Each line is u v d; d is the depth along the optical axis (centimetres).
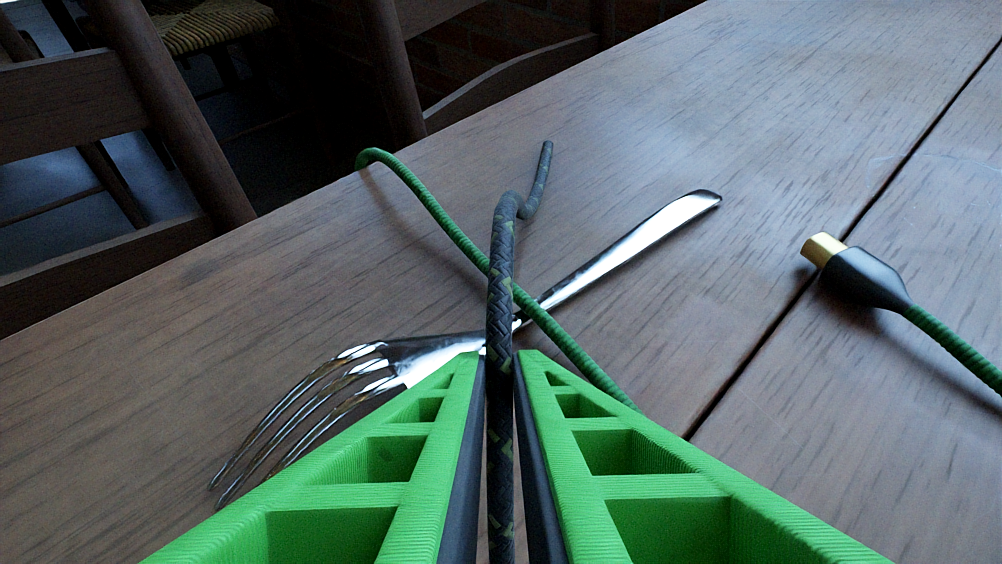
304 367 15.1
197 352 15.7
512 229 10.6
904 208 19.5
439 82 138.6
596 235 19.1
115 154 178.1
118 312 17.1
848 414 13.4
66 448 13.5
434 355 13.8
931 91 26.4
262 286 17.7
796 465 12.4
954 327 15.3
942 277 16.8
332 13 159.1
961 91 26.8
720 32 33.8
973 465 12.3
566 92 28.1
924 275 16.9
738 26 34.4
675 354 15.0
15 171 172.0
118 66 34.0
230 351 15.7
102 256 38.1
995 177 20.7
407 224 20.0
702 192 20.1
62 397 14.7
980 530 11.3
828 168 21.7
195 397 14.5
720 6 37.6
